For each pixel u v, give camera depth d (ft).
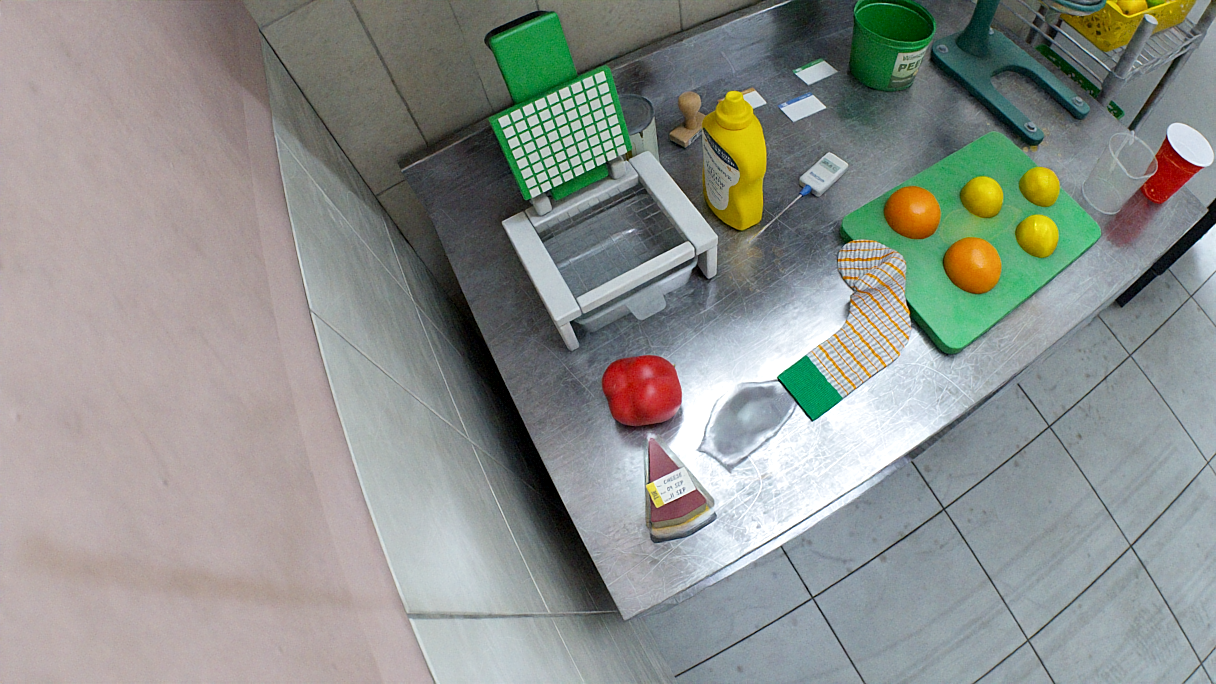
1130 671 3.471
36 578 0.298
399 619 0.822
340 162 2.176
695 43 2.612
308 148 1.757
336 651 0.627
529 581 1.745
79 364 0.443
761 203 2.337
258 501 0.647
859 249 2.272
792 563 4.387
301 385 0.937
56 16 0.564
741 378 2.179
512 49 1.747
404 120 2.371
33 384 0.375
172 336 0.624
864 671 3.931
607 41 2.529
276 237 1.134
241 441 0.676
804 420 2.077
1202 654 3.355
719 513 1.979
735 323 2.278
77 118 0.566
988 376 2.035
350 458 0.976
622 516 2.020
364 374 1.303
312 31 1.852
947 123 2.581
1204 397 4.278
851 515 4.469
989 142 2.432
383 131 2.362
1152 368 4.506
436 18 2.060
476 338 3.787
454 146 2.476
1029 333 2.079
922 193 2.220
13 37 0.464
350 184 2.178
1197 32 2.513
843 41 2.911
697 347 2.257
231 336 0.775
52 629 0.290
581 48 2.499
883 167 2.510
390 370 1.528
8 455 0.321
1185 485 3.997
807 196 2.491
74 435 0.401
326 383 1.042
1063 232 2.181
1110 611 3.722
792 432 2.064
